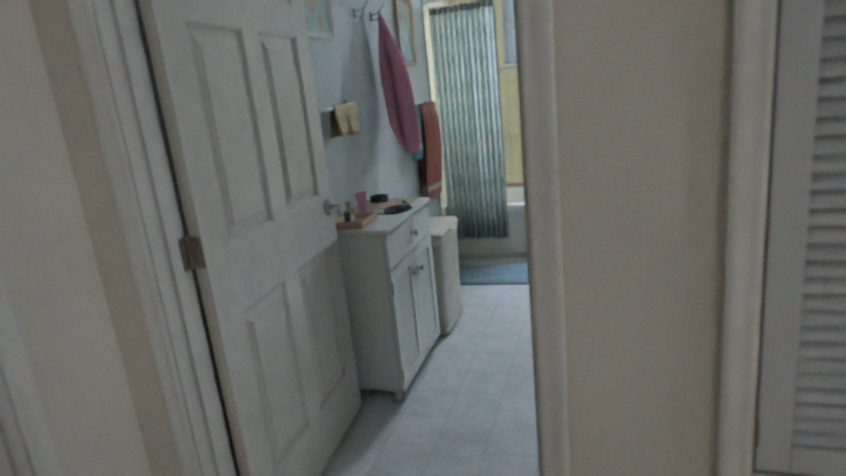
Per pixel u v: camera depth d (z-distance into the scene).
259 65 1.819
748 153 0.939
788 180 0.947
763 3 0.878
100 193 1.382
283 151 1.963
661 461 1.145
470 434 2.324
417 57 4.007
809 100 0.908
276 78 1.929
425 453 2.235
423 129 3.935
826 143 0.927
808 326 1.016
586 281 1.089
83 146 1.357
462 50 4.133
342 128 2.612
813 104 0.907
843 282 0.976
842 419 1.041
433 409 2.530
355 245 2.442
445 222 3.288
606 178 1.026
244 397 1.662
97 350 1.447
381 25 3.146
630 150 1.001
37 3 1.283
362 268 2.463
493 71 4.126
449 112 4.332
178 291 1.457
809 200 0.955
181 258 1.482
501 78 4.934
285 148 1.973
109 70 1.277
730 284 1.000
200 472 1.544
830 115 0.907
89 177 1.378
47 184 1.325
